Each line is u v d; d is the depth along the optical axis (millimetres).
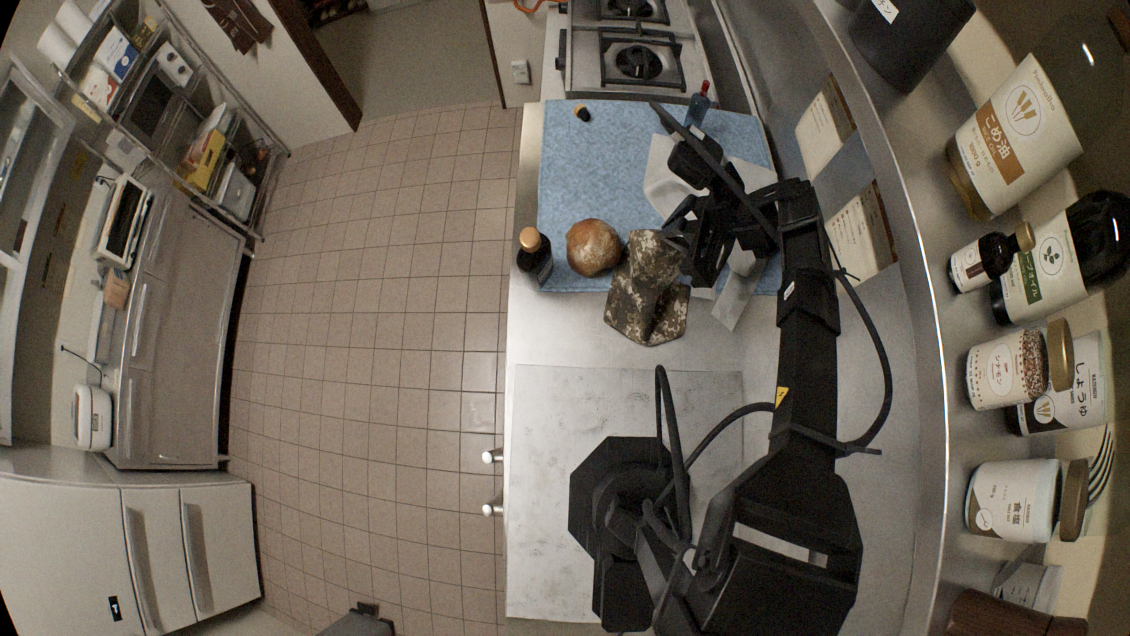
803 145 594
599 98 839
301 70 1225
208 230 1180
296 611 1126
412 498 1293
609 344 618
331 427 1355
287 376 1408
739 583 124
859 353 466
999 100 107
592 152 704
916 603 131
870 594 339
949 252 173
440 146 1671
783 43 591
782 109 653
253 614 1030
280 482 1286
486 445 1345
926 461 160
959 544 123
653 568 267
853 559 134
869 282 440
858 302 254
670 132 309
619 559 484
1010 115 99
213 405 1208
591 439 566
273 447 1325
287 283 1520
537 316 631
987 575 109
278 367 1418
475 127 1693
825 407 180
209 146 1064
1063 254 74
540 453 562
